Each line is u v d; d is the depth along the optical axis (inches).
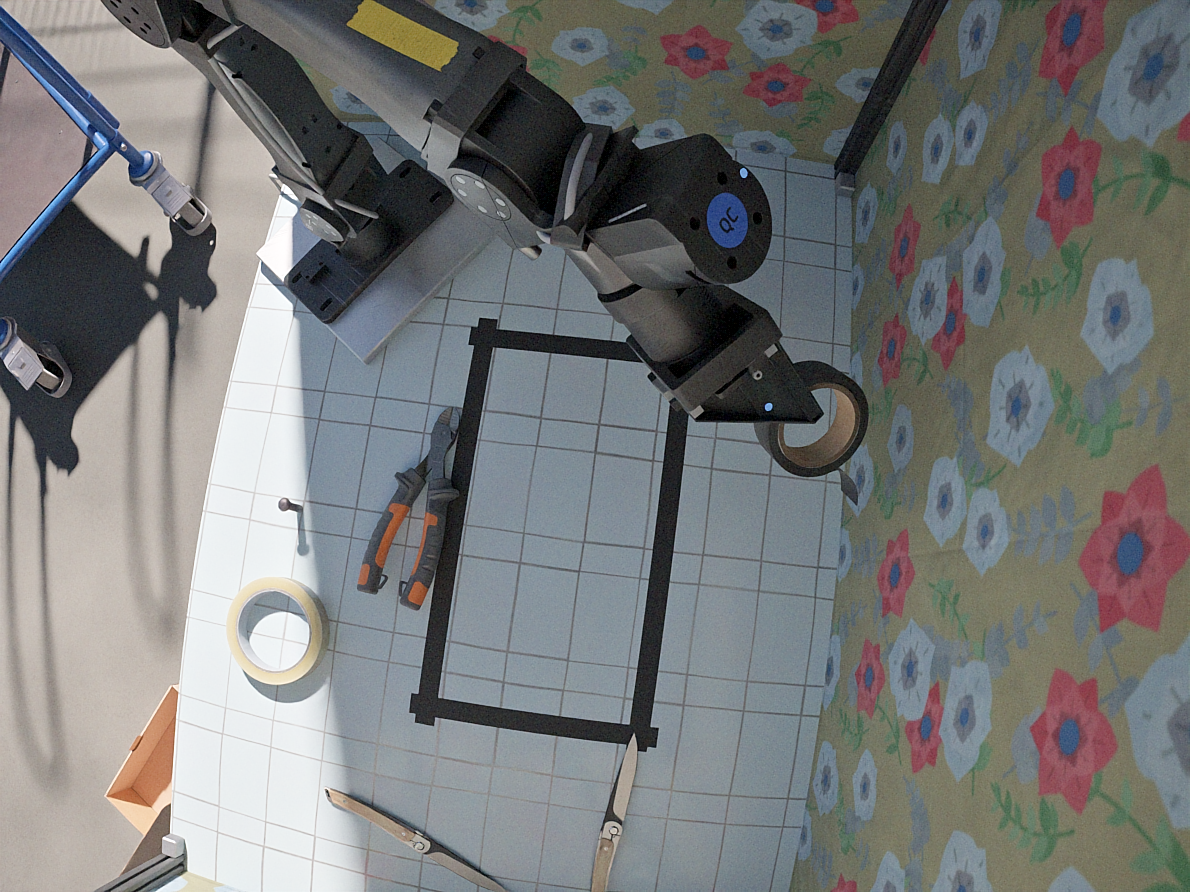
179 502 57.78
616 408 26.53
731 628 24.79
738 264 13.04
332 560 25.74
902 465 20.00
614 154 13.36
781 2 19.98
